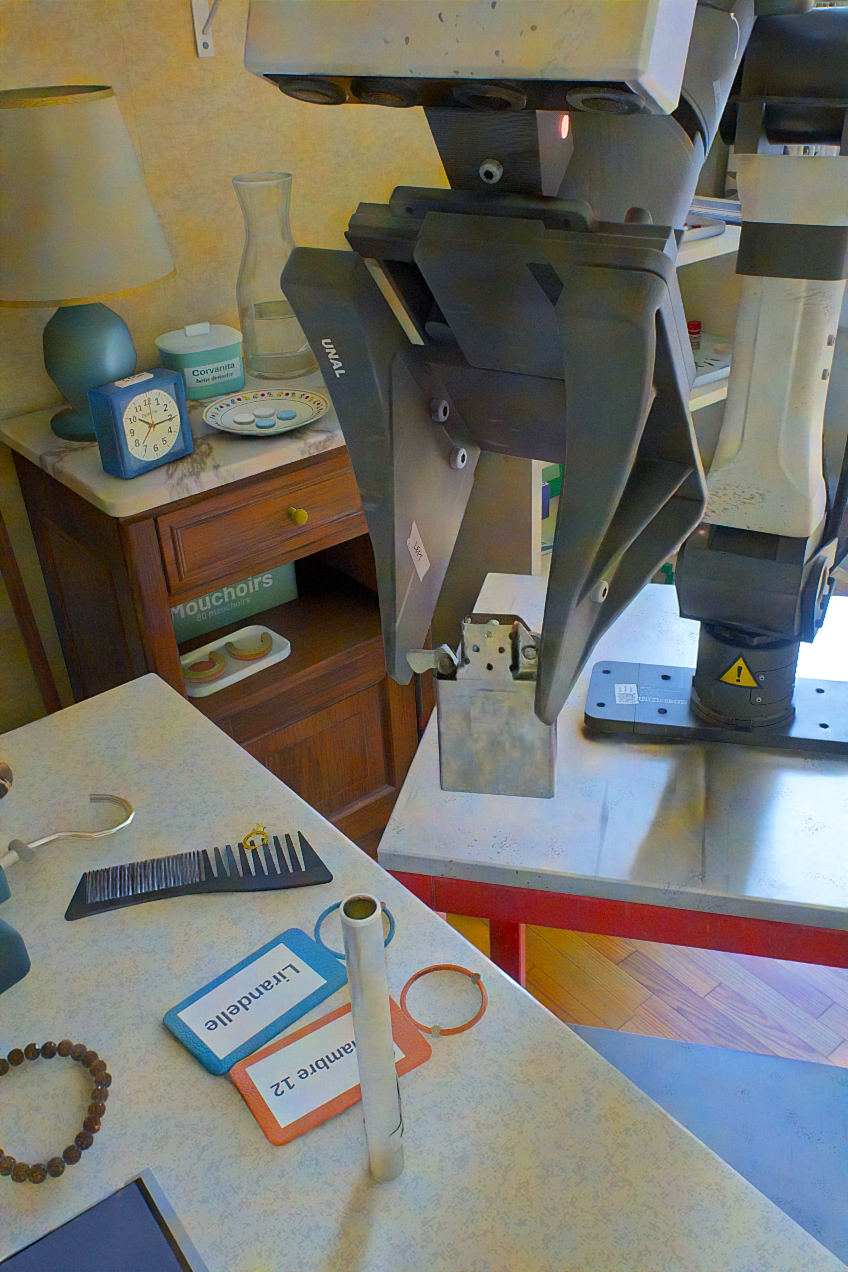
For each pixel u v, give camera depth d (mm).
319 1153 462
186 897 595
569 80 209
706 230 1530
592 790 673
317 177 1512
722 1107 998
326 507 1293
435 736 728
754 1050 1343
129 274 1144
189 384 1345
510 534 1543
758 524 620
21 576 1457
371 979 389
